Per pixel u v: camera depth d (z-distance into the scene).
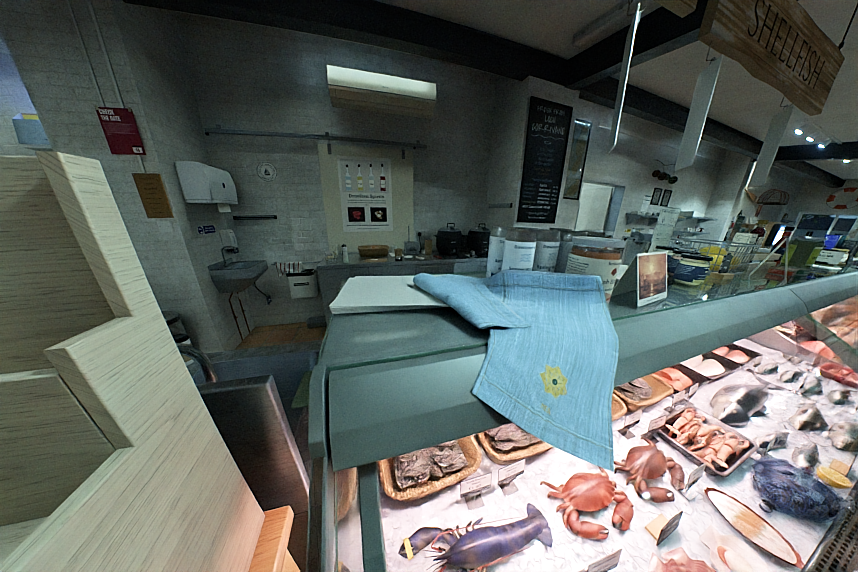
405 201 2.727
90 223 0.125
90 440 0.128
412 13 1.636
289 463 0.314
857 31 1.294
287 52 1.954
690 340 0.355
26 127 1.531
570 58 2.087
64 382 0.115
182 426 0.178
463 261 2.588
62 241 0.132
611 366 0.287
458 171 2.839
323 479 0.177
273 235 2.455
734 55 0.643
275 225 2.428
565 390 0.259
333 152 2.322
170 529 0.153
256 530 0.257
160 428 0.158
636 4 1.320
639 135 3.469
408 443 0.205
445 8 1.604
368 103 2.204
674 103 2.685
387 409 0.211
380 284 0.466
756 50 0.644
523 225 2.618
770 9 0.605
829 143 3.213
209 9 1.341
